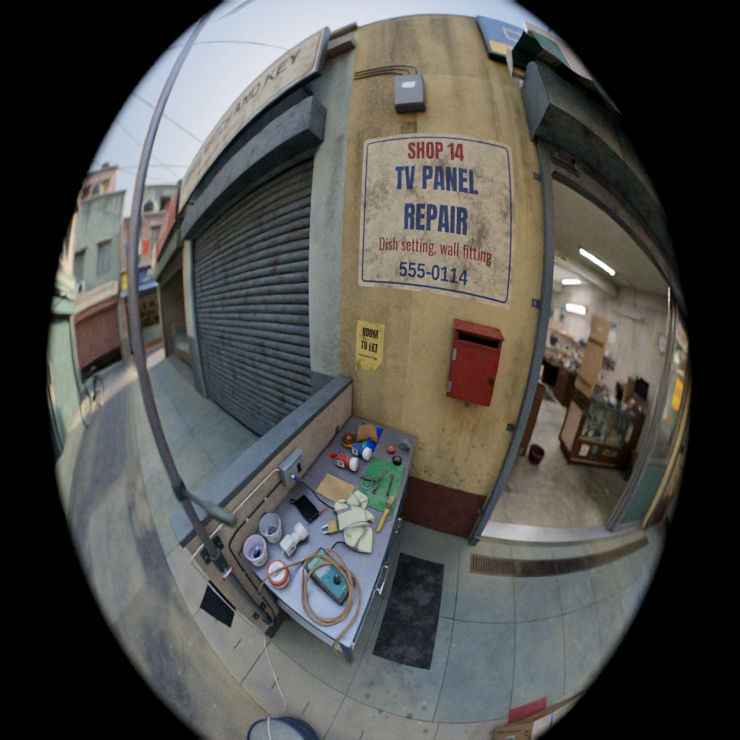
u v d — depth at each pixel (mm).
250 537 583
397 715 374
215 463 1844
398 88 668
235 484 573
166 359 4805
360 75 738
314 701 420
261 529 637
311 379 1607
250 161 1078
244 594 487
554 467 1904
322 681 544
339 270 1265
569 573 729
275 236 1511
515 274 839
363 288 1234
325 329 1431
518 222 745
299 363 1741
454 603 960
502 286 892
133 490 954
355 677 590
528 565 1012
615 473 1270
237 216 1641
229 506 533
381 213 1054
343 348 1410
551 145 423
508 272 855
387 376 1328
